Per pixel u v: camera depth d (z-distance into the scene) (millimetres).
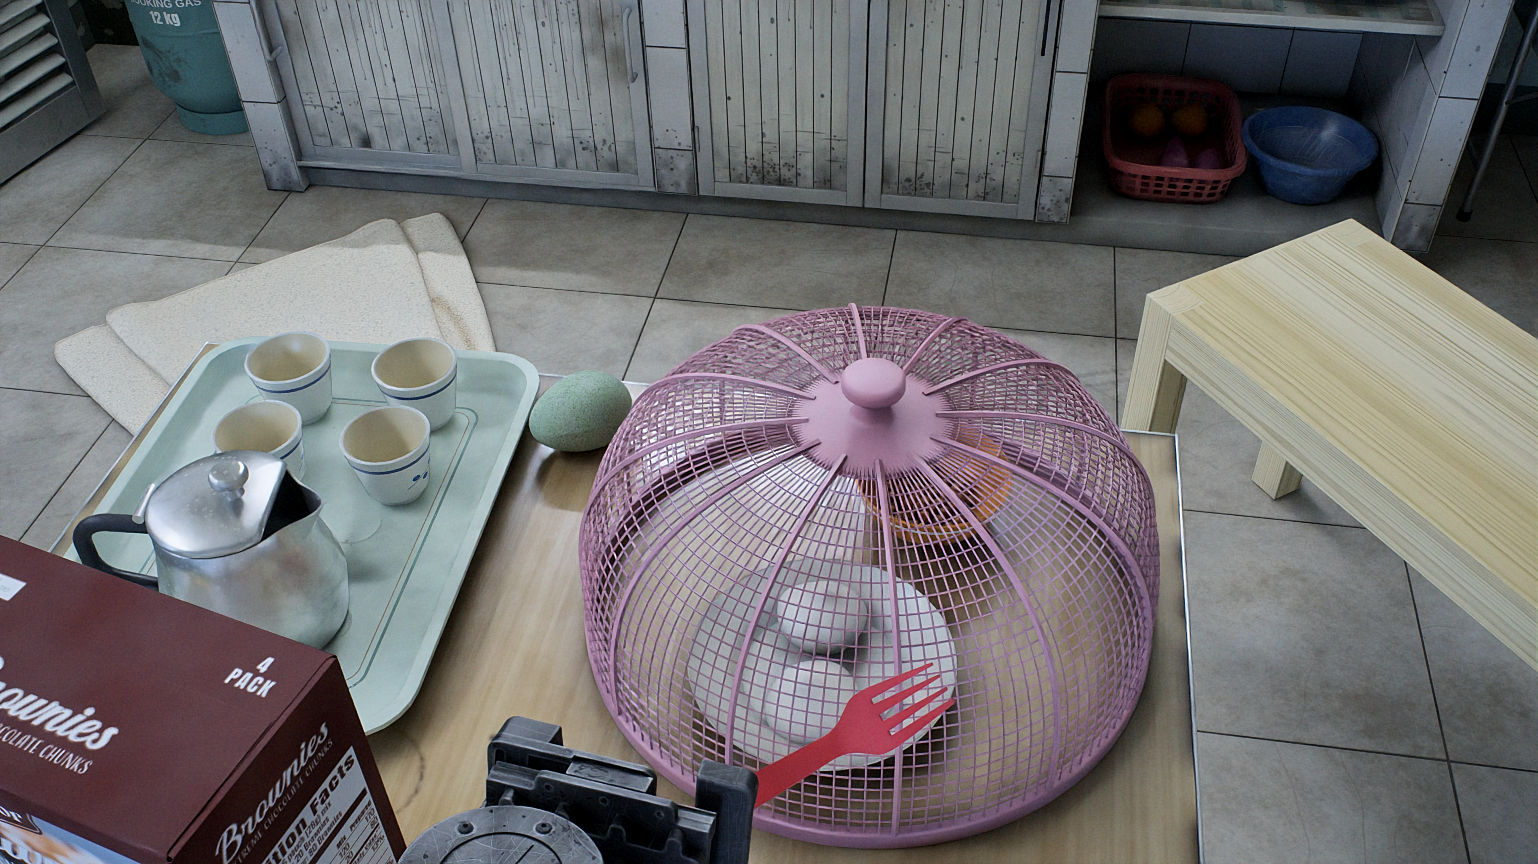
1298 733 1751
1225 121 2676
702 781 479
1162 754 845
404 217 2675
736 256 2553
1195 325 1643
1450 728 1751
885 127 2432
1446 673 1815
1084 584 948
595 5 2378
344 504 1015
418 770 848
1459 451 1473
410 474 987
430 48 2512
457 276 2492
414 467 985
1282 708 1780
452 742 863
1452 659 1832
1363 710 1775
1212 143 2691
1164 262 2511
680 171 2565
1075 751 806
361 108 2626
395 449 1030
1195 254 2528
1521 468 1452
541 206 2693
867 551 975
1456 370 1572
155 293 2509
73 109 2906
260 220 2679
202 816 495
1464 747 1729
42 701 534
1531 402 1529
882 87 2378
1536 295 2417
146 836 489
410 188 2733
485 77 2509
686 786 825
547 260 2557
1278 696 1794
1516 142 2797
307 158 2716
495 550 983
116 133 2944
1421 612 1893
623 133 2539
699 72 2418
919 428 819
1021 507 1004
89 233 2660
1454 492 1428
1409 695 1790
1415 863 1612
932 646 890
